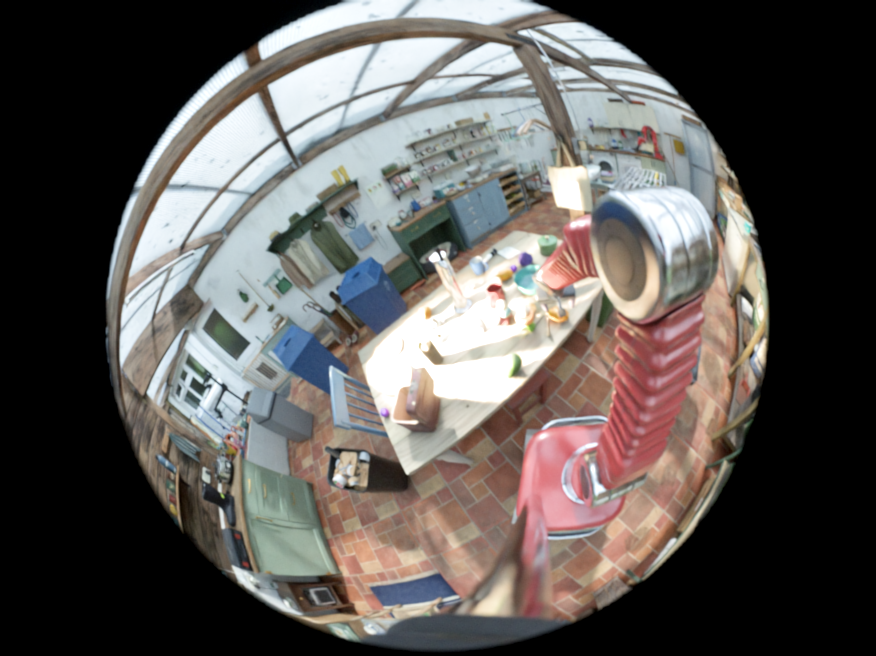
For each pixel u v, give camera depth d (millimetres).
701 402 451
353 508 1161
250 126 439
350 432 1762
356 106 1189
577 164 837
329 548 850
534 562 50
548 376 935
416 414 536
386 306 2288
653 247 67
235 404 2510
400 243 2849
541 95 579
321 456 1666
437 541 821
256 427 1667
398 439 748
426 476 1220
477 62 821
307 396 2466
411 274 2980
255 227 1829
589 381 1161
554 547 519
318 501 1271
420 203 2778
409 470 635
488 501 939
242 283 2020
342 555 793
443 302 1229
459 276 1344
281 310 2527
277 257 2194
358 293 2091
